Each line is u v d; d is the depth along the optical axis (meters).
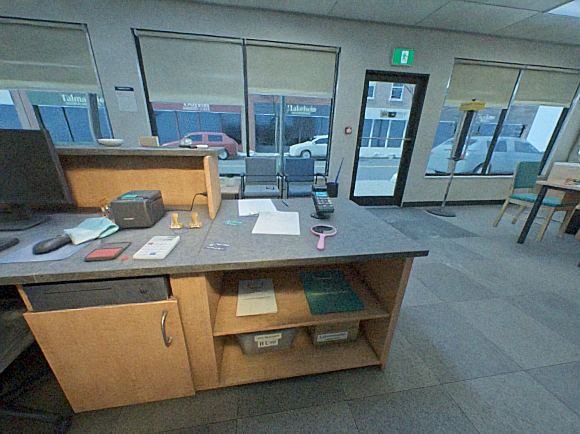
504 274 1.965
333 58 2.943
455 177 3.821
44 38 2.439
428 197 3.907
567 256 2.308
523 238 2.544
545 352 1.239
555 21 2.718
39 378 0.956
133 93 2.702
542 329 1.392
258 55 2.800
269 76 2.898
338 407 0.962
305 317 0.958
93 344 0.768
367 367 1.134
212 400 0.976
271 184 3.382
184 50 2.667
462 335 1.335
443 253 2.310
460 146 3.224
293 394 1.007
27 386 0.921
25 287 0.662
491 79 3.370
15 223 0.944
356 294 1.100
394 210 3.693
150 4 2.442
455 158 3.308
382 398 0.999
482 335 1.338
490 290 1.748
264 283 1.161
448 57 3.122
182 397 0.985
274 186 3.139
